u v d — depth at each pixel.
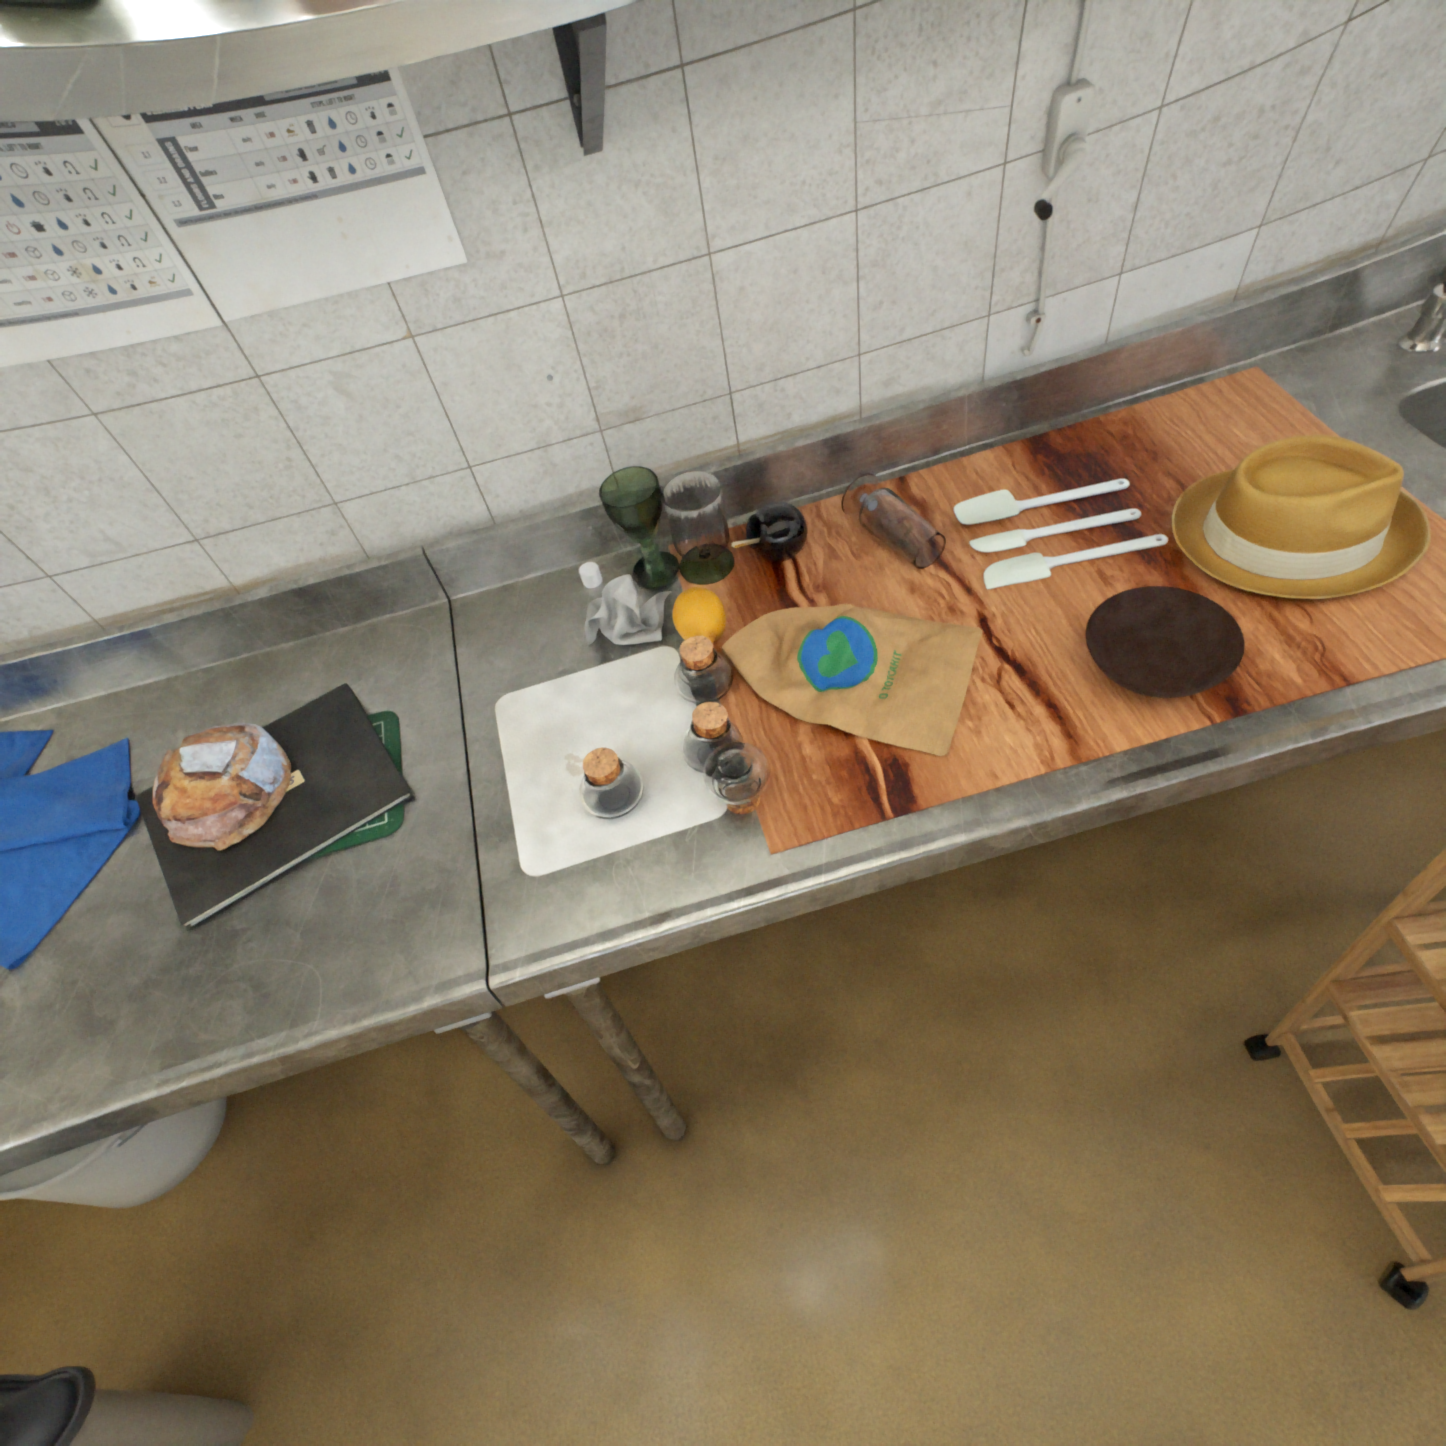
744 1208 1.760
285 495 1.360
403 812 1.276
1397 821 2.020
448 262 1.174
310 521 1.400
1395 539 1.294
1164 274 1.447
